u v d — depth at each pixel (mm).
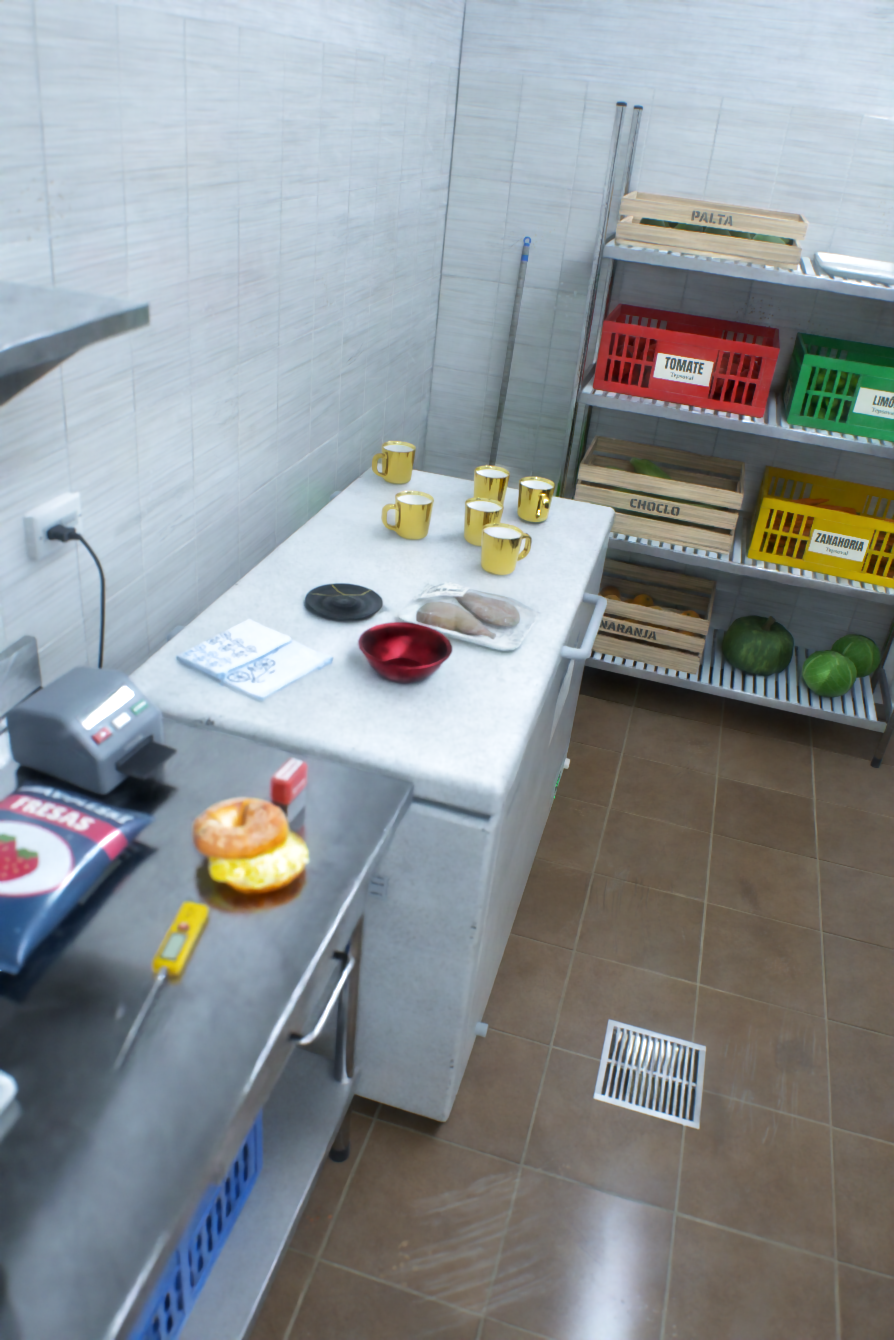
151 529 1860
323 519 2305
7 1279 807
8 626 1507
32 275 1373
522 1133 1957
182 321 1793
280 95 1944
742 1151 1962
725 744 3251
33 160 1318
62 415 1516
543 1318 1651
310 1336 1592
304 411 2446
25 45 1248
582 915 2510
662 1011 2259
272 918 1197
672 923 2510
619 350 3073
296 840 1267
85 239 1468
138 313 1203
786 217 2871
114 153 1483
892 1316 1695
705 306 3117
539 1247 1759
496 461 3558
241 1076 1003
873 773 3181
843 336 3044
